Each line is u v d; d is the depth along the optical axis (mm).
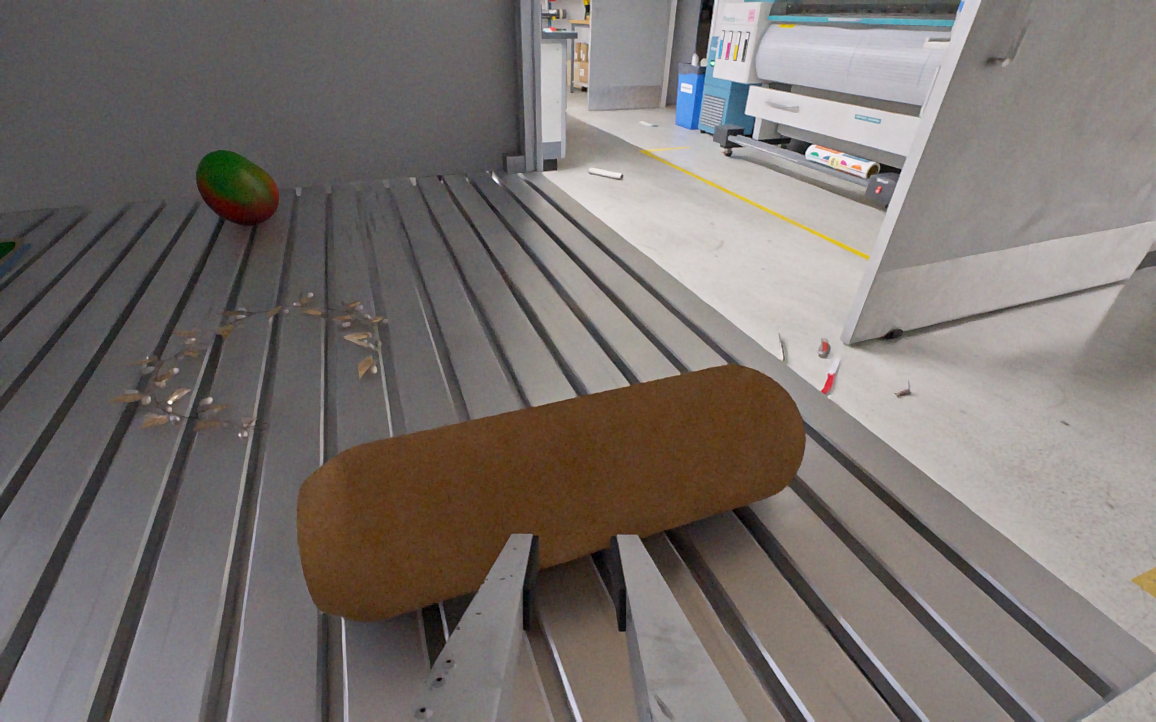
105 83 613
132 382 358
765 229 2915
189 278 497
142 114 640
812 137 4009
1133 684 205
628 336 416
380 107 728
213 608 225
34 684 199
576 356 391
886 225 1658
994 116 1534
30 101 598
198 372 369
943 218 1701
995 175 1677
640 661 105
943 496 282
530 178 797
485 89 764
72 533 265
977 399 1651
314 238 583
